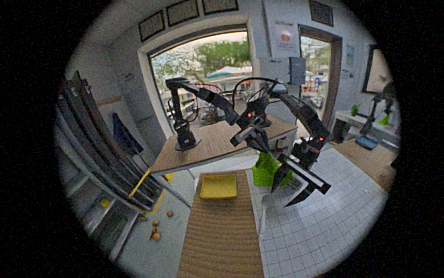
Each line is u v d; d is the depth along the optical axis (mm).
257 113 679
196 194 281
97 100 564
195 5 499
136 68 804
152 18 505
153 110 1131
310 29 573
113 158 556
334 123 1119
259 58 772
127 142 991
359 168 171
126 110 1044
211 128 783
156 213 746
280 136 550
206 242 143
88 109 355
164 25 579
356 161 201
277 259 87
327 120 1244
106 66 600
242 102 6322
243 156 1570
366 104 648
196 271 81
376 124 439
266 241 128
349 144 291
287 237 122
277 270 68
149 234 510
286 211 179
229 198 253
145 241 435
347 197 128
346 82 822
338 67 754
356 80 718
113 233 312
